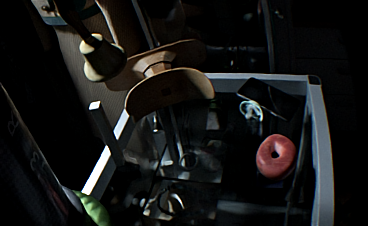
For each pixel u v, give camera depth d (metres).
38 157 0.110
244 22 0.697
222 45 0.758
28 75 1.749
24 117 2.507
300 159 0.556
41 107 2.270
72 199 0.135
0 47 1.588
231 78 0.587
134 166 1.736
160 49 0.666
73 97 1.536
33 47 1.751
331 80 0.797
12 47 1.627
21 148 0.102
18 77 1.699
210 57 1.070
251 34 0.649
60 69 1.443
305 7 0.779
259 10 0.788
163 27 1.332
